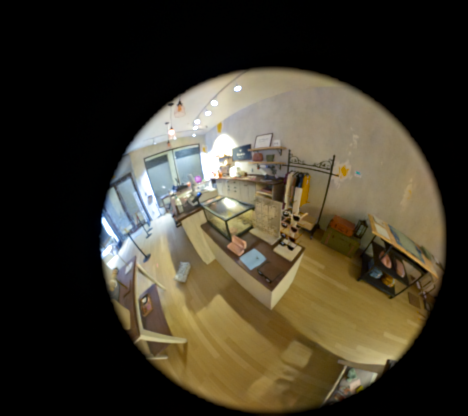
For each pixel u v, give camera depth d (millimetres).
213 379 381
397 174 769
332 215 2060
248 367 579
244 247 850
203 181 3854
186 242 1900
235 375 481
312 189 2034
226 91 629
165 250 1662
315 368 552
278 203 781
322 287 1340
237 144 2372
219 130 2313
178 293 1082
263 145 1929
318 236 2198
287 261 819
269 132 1704
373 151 861
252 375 509
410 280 998
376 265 1035
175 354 448
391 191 994
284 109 1157
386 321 742
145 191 2029
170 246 1768
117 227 1292
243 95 875
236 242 920
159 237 1977
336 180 1612
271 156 1950
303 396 292
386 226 1041
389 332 595
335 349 687
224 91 613
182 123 1207
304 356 682
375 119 463
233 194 3091
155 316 572
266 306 1139
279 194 2363
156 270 1258
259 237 1009
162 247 1717
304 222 2113
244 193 2746
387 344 476
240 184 2642
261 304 1167
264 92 839
